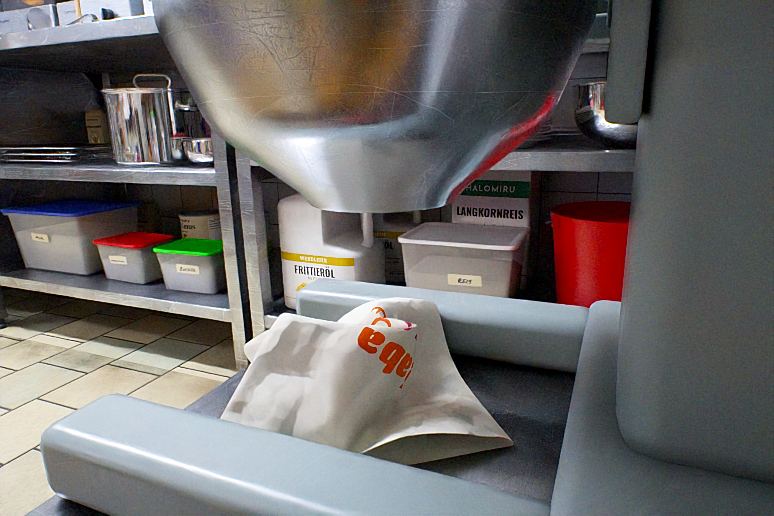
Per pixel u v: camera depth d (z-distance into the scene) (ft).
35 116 6.228
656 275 0.922
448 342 1.952
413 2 0.855
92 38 4.137
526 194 4.530
